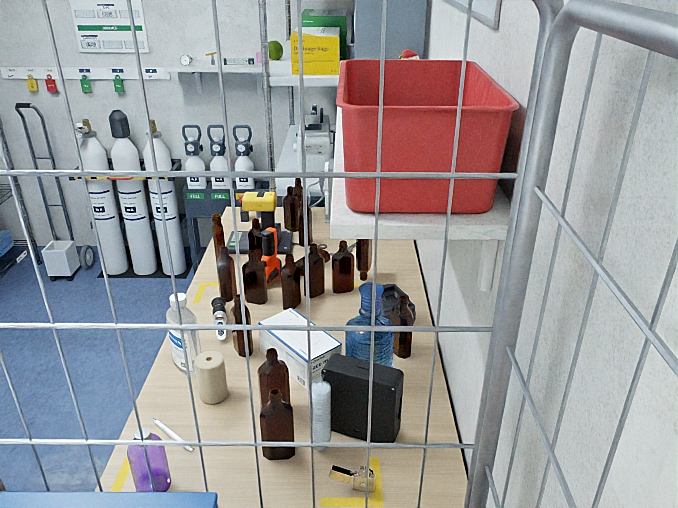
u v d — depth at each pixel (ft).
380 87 1.756
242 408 3.980
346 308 5.082
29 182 10.878
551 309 2.169
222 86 1.759
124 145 9.954
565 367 2.028
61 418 7.768
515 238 1.904
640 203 1.520
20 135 10.439
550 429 2.170
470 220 2.519
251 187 10.274
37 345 9.186
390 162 2.441
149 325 2.195
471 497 2.530
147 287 10.753
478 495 2.480
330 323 4.880
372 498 3.332
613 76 1.679
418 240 6.111
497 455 2.915
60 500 2.419
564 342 2.039
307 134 7.294
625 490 1.590
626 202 1.596
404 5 5.253
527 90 2.474
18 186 10.721
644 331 1.128
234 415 3.921
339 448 3.665
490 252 2.937
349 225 2.482
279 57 7.482
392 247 6.115
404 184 2.493
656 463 1.434
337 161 3.207
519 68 2.591
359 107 2.302
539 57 1.696
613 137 1.676
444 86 3.313
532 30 2.414
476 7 3.371
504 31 2.841
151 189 10.279
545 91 1.659
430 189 2.503
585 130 1.873
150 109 10.185
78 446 7.334
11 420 7.733
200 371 3.877
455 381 4.027
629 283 1.576
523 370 2.502
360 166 2.455
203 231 11.336
